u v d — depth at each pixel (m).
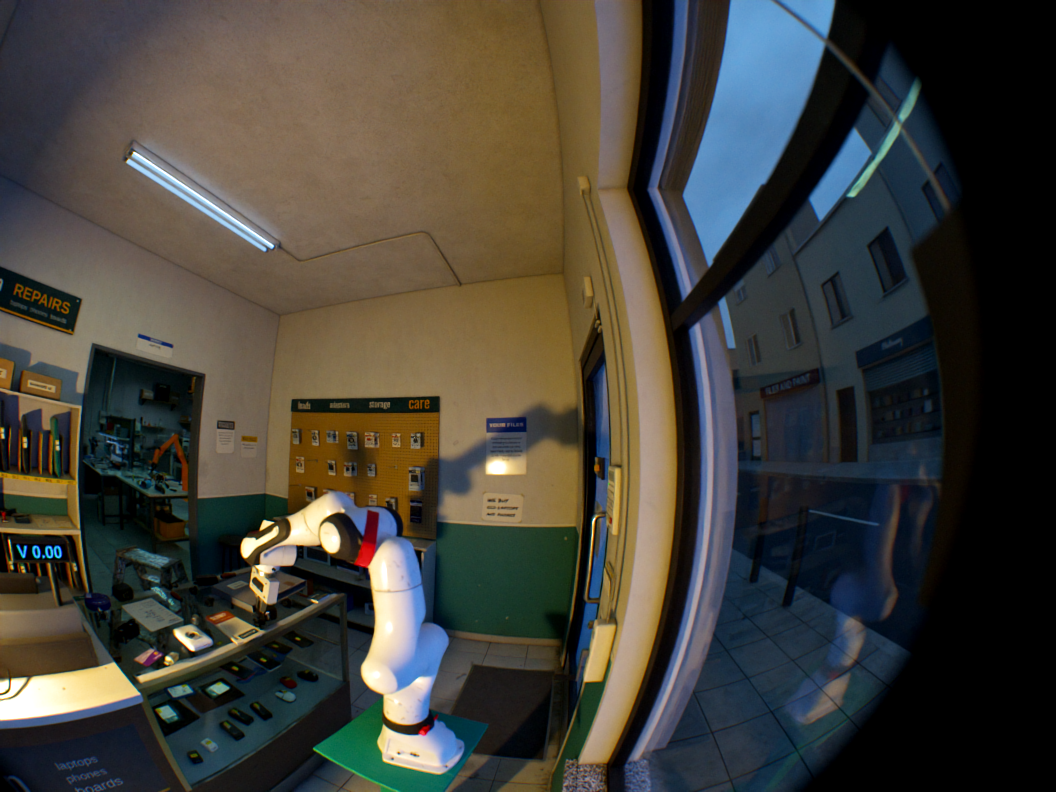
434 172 1.549
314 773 0.681
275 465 3.161
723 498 0.566
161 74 0.771
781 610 1.028
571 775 0.379
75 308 1.514
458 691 1.426
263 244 2.128
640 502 0.626
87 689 0.253
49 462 1.203
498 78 0.972
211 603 0.905
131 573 2.195
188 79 0.844
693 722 0.586
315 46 0.832
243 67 0.865
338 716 0.987
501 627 2.034
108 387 5.734
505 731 1.006
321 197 1.739
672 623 0.472
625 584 0.628
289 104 1.094
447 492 2.469
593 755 0.417
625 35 0.344
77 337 1.546
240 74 0.895
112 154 1.092
